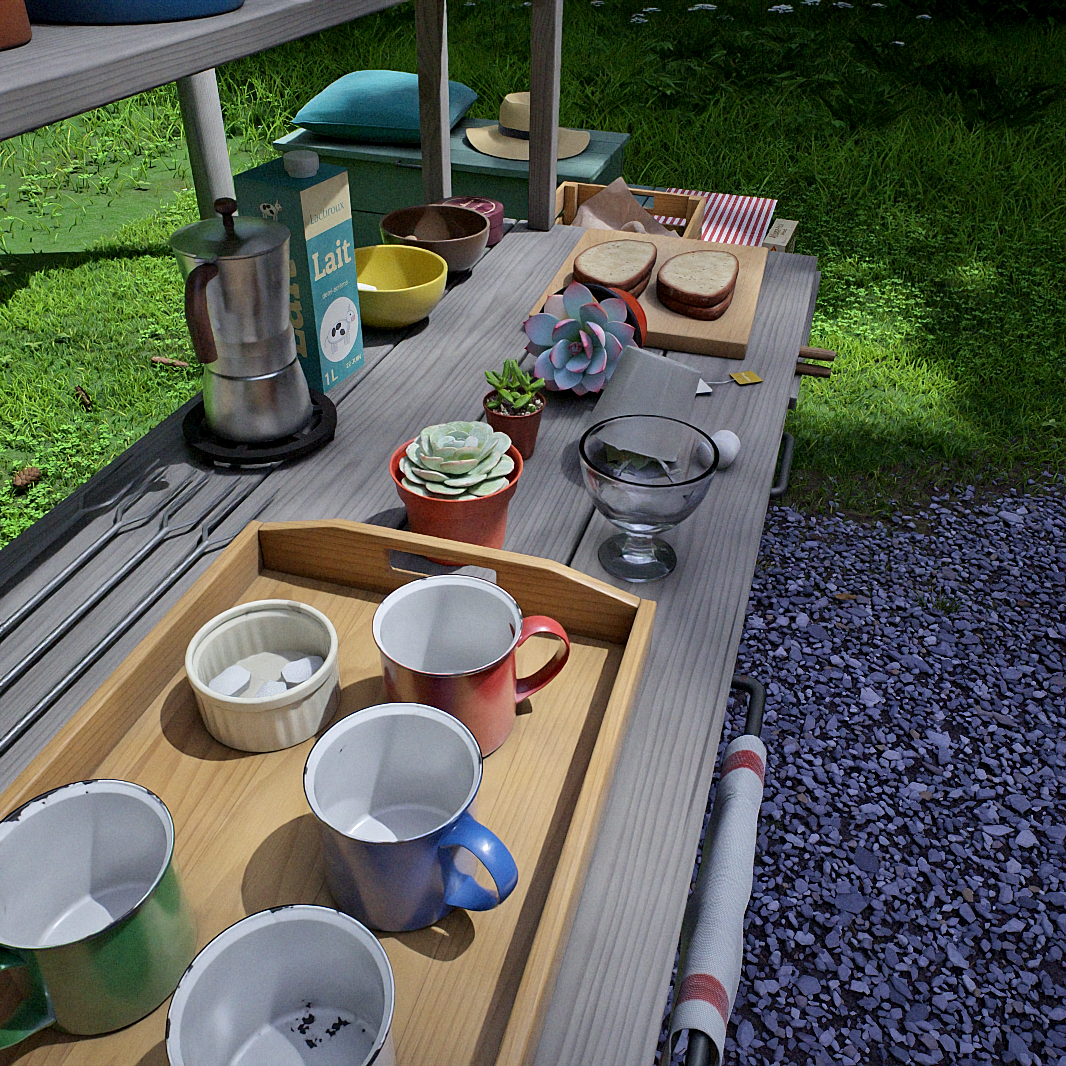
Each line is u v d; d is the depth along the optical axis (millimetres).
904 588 1988
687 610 704
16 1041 418
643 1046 453
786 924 1374
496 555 650
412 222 1232
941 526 2165
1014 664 1805
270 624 625
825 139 4382
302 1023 447
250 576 700
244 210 875
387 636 577
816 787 1556
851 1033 1245
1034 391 2658
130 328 2852
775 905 1385
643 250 1161
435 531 718
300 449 840
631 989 475
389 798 541
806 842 1486
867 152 4489
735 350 1029
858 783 1567
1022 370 2758
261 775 564
